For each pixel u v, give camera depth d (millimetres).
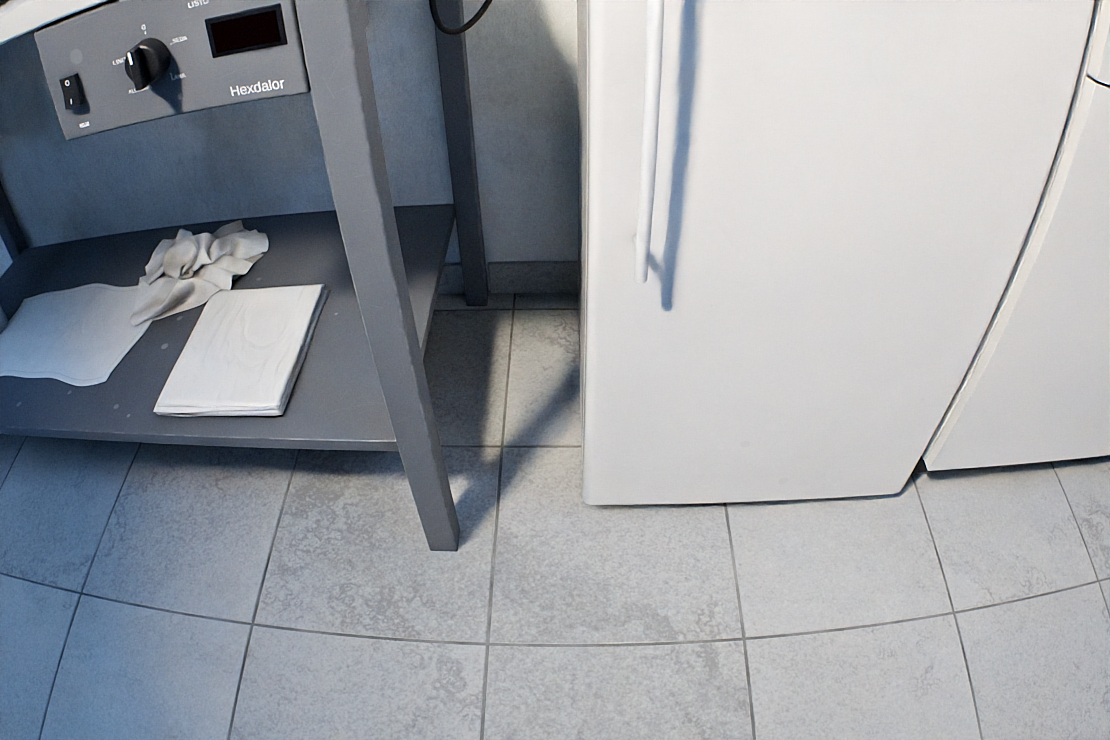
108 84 440
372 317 622
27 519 943
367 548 930
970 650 755
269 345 890
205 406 812
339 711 755
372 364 875
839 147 530
